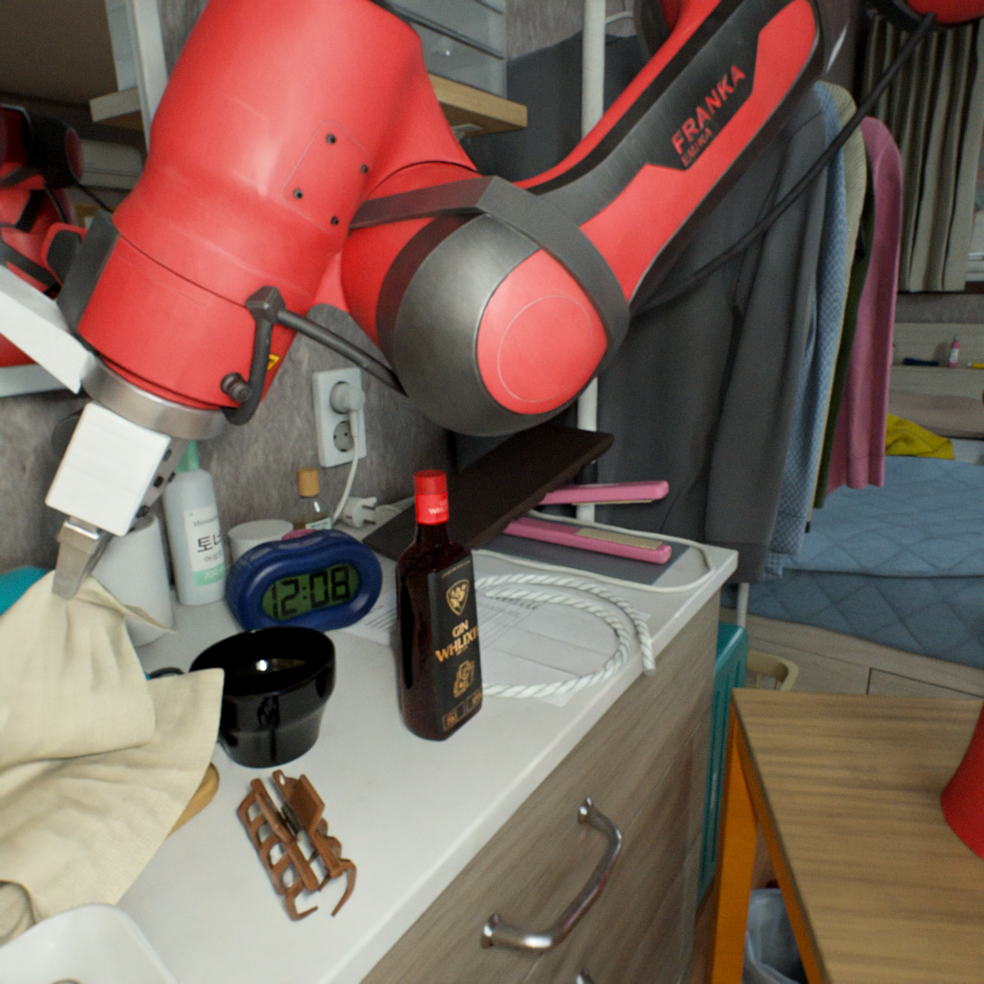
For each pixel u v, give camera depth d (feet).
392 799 1.359
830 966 1.496
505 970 1.573
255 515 2.652
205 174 0.888
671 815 2.485
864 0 9.793
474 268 0.833
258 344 0.985
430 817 1.311
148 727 1.296
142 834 1.165
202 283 0.929
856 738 2.227
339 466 2.967
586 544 2.539
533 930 1.665
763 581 5.741
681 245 0.994
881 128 3.896
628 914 2.248
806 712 2.364
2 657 1.138
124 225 0.932
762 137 0.994
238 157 0.879
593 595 2.215
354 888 1.132
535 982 1.720
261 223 0.926
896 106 9.602
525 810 1.537
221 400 1.025
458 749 1.500
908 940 1.551
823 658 5.660
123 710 1.270
